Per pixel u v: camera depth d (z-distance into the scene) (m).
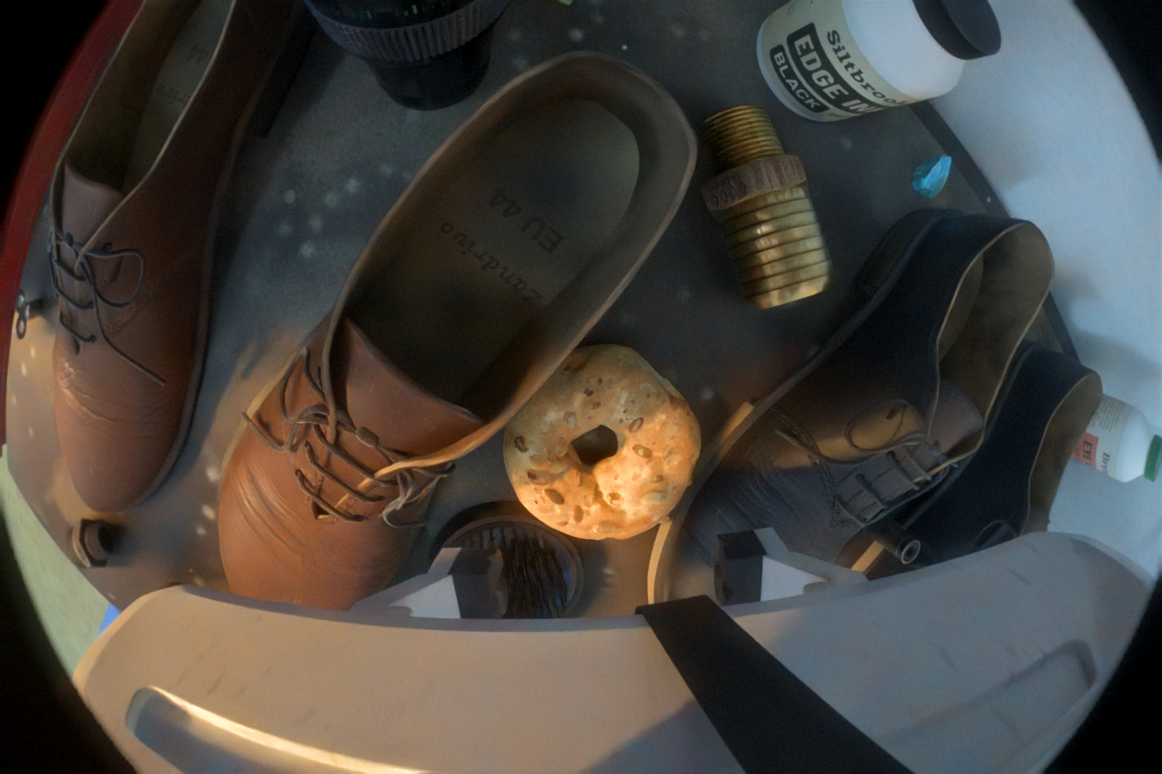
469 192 0.191
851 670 0.060
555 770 0.050
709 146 0.217
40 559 0.888
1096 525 0.315
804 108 0.228
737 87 0.233
